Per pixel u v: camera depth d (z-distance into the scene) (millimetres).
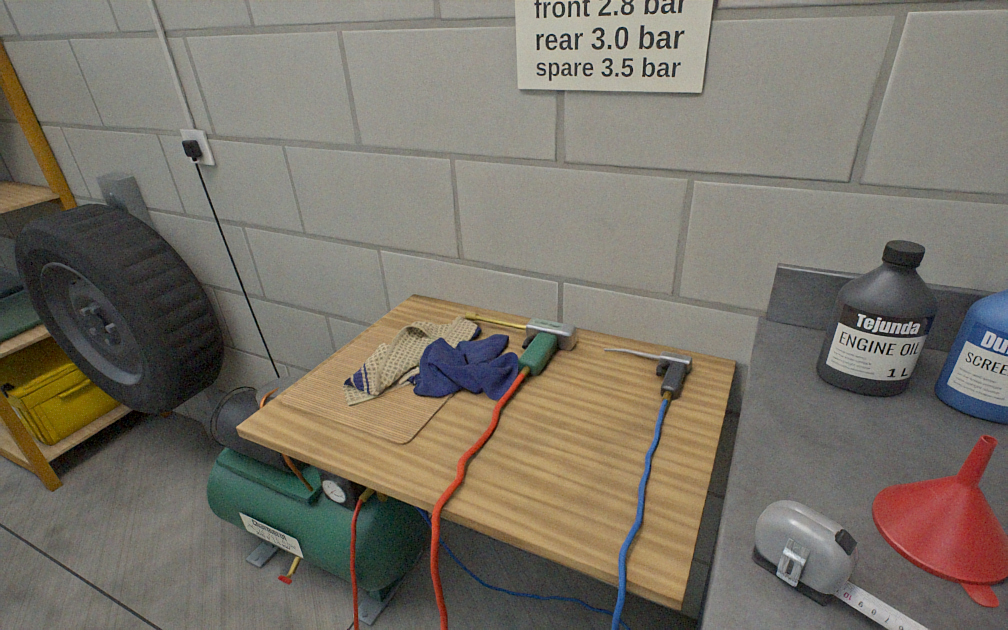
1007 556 494
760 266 879
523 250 1068
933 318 661
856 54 698
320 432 853
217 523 1693
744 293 912
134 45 1281
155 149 1433
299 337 1549
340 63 1051
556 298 1088
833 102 733
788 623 466
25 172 1796
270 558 1572
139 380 1571
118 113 1428
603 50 825
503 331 1093
